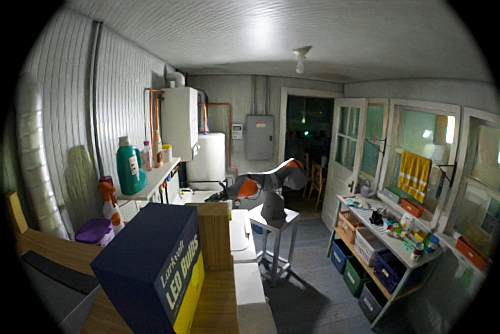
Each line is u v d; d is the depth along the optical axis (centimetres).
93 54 59.6
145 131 133.4
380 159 209.4
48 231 33.2
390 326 129.2
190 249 20.9
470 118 89.0
